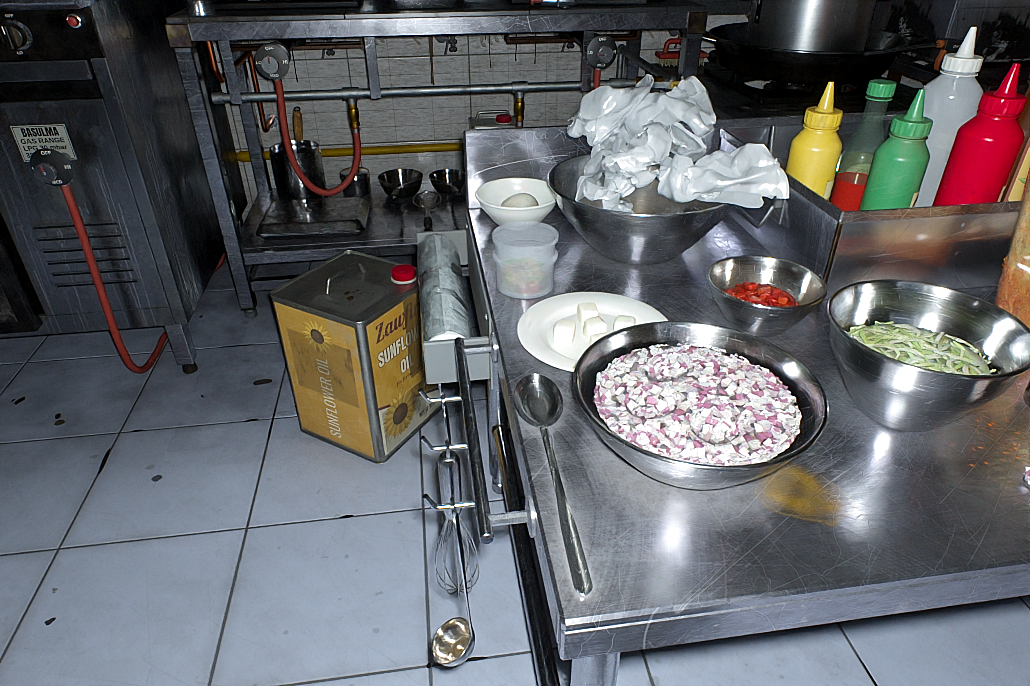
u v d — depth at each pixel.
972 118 0.811
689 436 0.527
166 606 1.155
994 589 0.514
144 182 1.448
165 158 1.578
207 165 1.706
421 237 1.079
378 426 1.395
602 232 0.842
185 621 1.130
